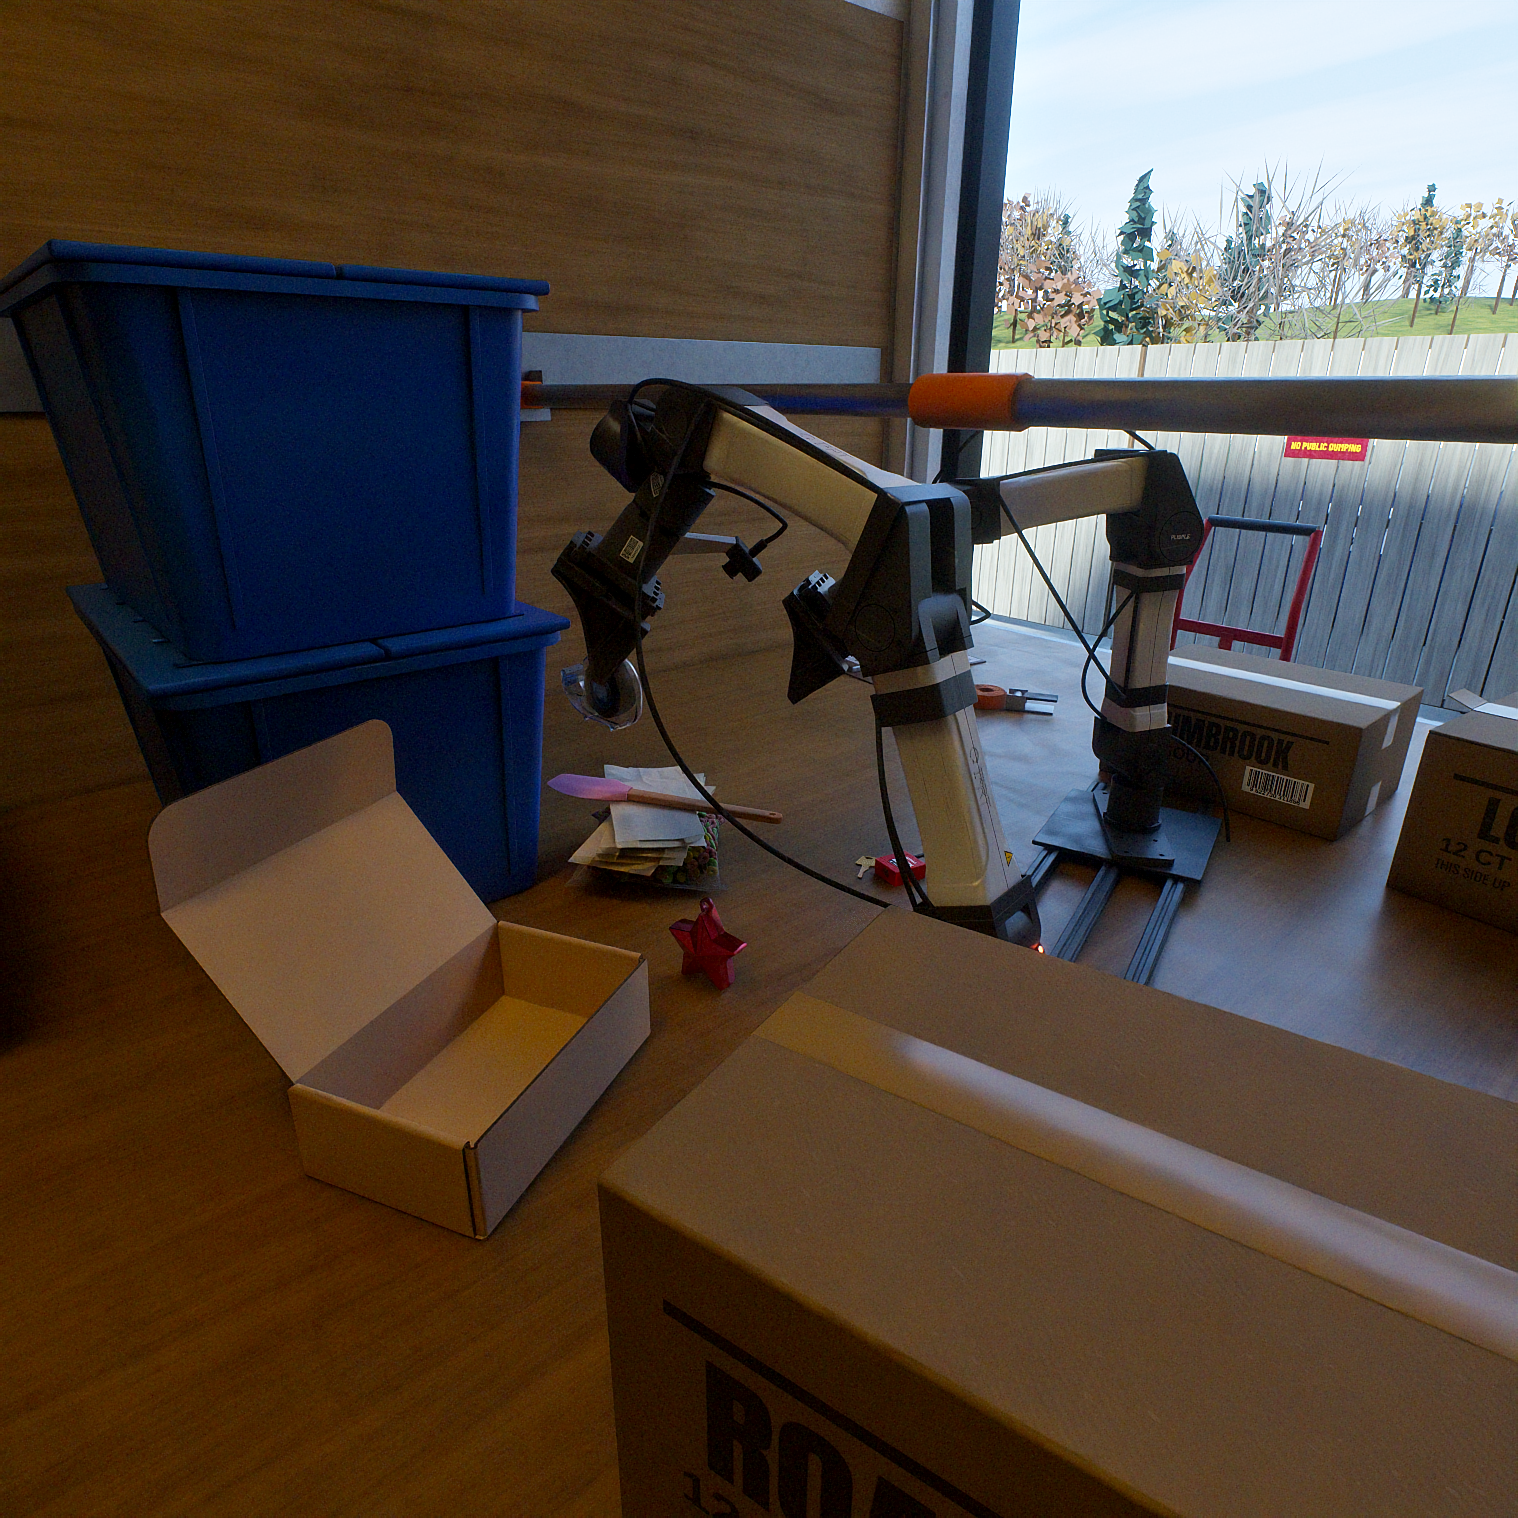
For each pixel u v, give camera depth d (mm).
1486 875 1040
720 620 2040
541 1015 883
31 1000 906
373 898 802
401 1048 784
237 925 706
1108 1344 319
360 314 803
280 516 818
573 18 1502
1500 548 4503
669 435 782
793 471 729
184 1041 850
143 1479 509
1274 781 1275
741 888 1117
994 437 6483
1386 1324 326
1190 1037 471
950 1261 349
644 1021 845
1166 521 1015
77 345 755
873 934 559
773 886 1121
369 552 878
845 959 534
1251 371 5155
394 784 872
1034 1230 362
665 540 843
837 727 1652
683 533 851
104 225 1205
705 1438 396
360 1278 625
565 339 1633
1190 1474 281
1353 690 1328
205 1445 526
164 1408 545
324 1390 555
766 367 1923
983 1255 351
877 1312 330
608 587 846
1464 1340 321
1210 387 732
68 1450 523
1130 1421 295
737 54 1700
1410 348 4591
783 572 2119
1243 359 5173
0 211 1140
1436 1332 324
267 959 710
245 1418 540
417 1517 493
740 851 1206
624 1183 383
